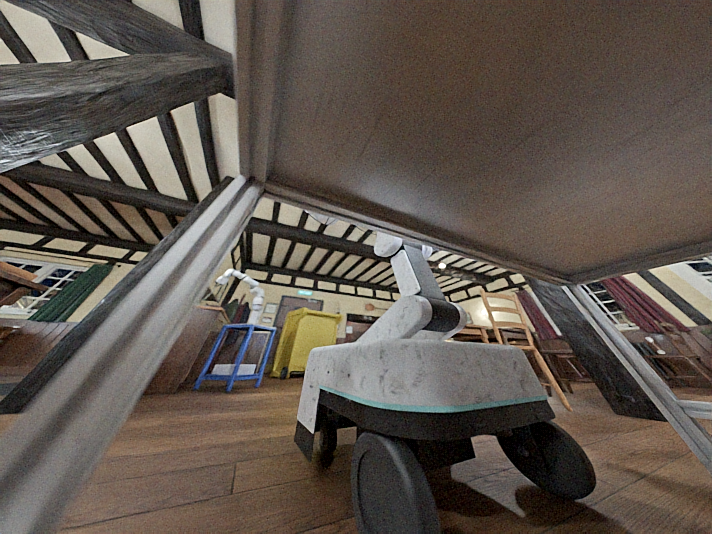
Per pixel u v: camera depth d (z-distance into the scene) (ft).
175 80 3.430
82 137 2.424
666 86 0.786
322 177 1.202
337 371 1.636
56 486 0.360
